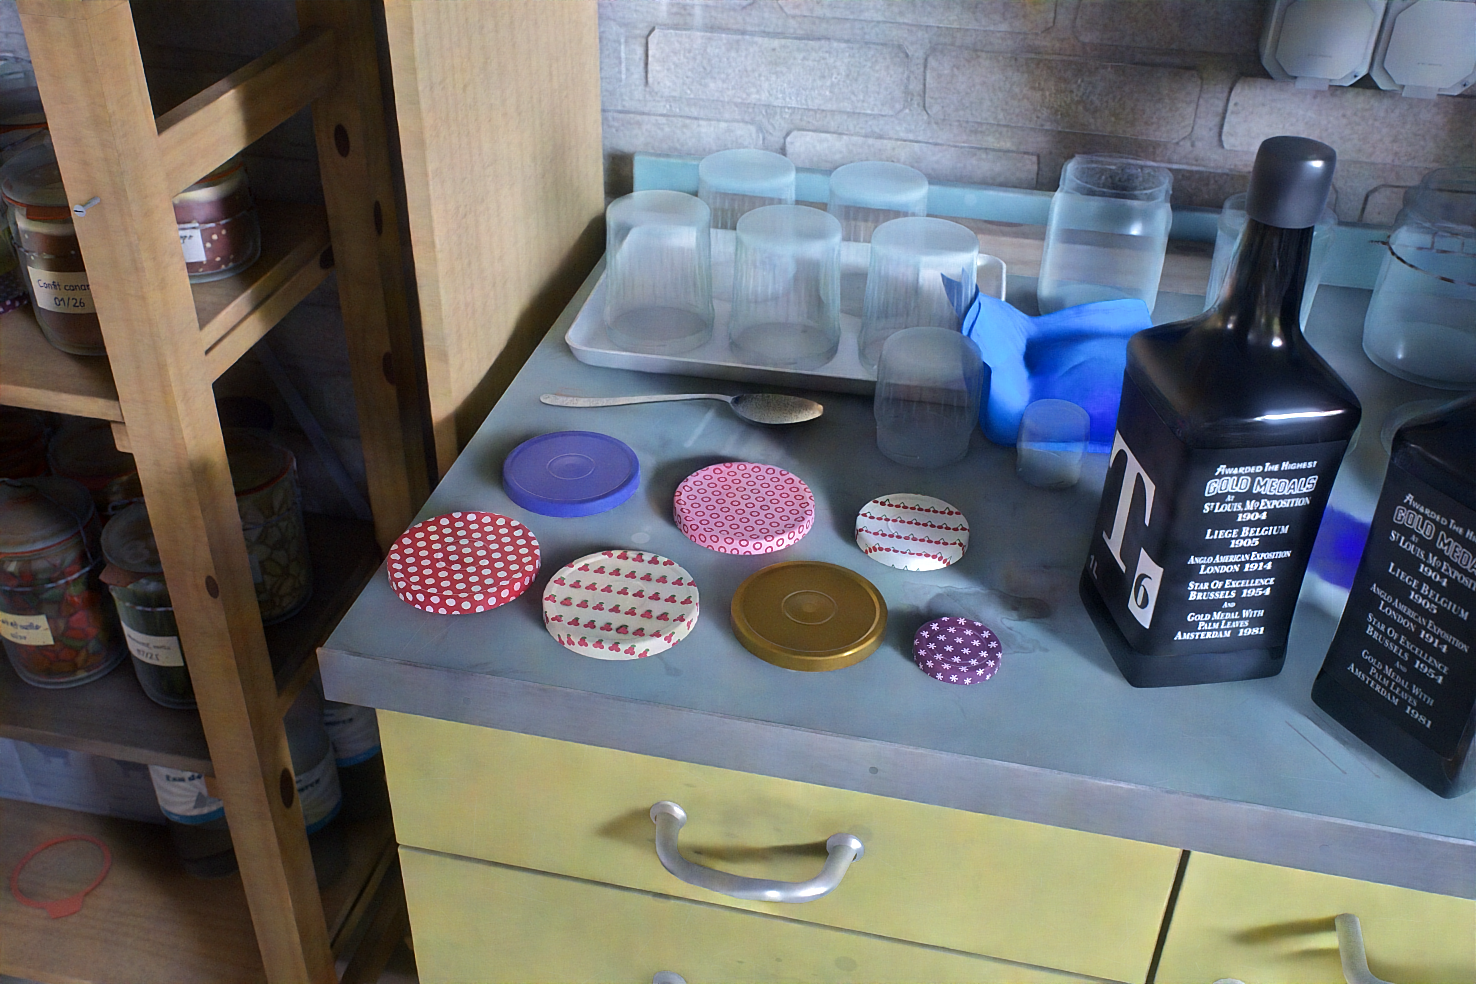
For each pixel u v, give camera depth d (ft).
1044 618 2.512
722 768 2.505
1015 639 2.462
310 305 4.510
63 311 3.344
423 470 4.671
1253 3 3.430
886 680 2.366
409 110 2.756
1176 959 2.519
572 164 3.704
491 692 2.361
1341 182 3.624
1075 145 3.718
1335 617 2.533
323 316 4.520
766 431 3.017
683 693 2.329
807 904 2.651
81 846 5.119
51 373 3.355
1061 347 3.233
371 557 4.736
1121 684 2.371
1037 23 3.563
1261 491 2.146
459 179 2.974
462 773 2.660
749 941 2.746
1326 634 2.492
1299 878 2.353
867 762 2.264
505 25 3.110
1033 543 2.700
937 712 2.304
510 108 3.208
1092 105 3.642
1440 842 2.102
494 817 2.709
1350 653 2.232
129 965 4.703
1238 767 2.216
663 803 2.579
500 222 3.244
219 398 4.624
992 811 2.263
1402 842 2.117
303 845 4.171
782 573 2.556
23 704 4.071
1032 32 3.583
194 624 3.585
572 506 2.721
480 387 3.264
